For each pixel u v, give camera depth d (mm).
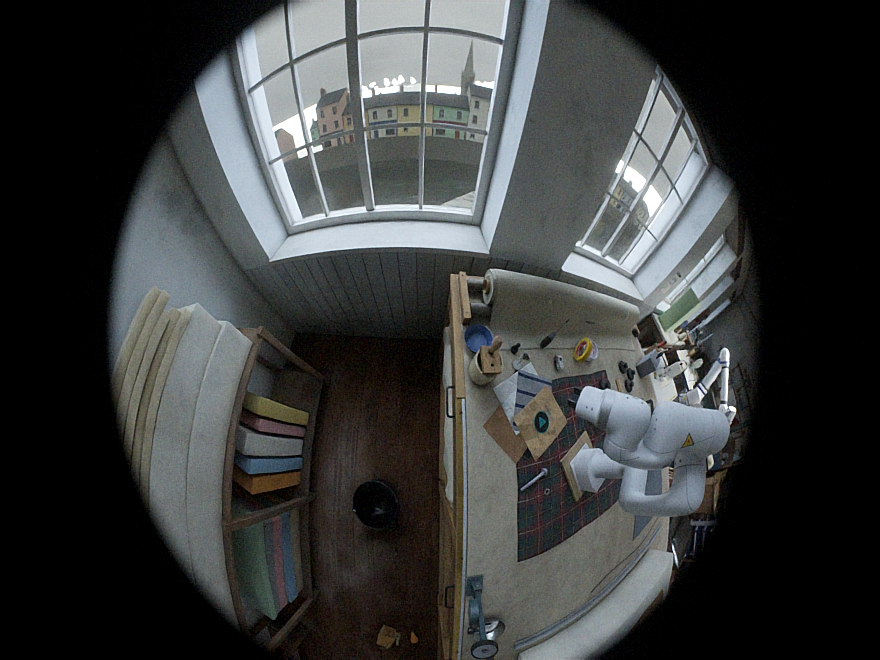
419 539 836
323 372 1410
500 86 333
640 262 904
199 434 208
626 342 737
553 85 187
